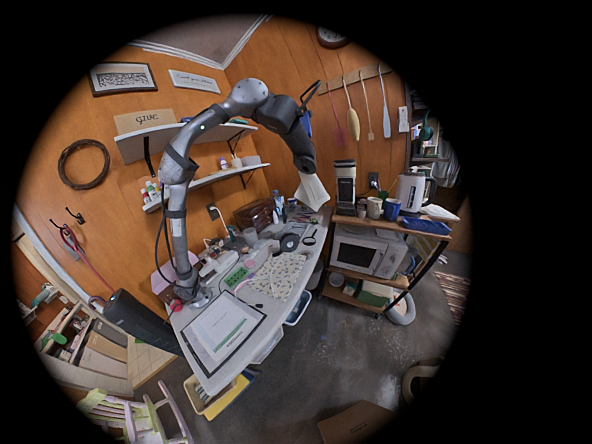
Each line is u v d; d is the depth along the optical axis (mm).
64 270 172
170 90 276
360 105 192
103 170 237
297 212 815
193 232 677
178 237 267
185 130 143
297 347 615
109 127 187
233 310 338
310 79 232
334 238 542
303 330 710
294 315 827
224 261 530
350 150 403
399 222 246
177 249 282
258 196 1006
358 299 575
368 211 358
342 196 484
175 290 327
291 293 329
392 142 195
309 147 207
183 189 228
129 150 250
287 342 678
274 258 492
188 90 336
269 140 733
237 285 436
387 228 271
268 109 126
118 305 256
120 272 398
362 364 295
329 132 419
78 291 218
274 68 260
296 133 167
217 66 324
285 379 443
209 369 188
